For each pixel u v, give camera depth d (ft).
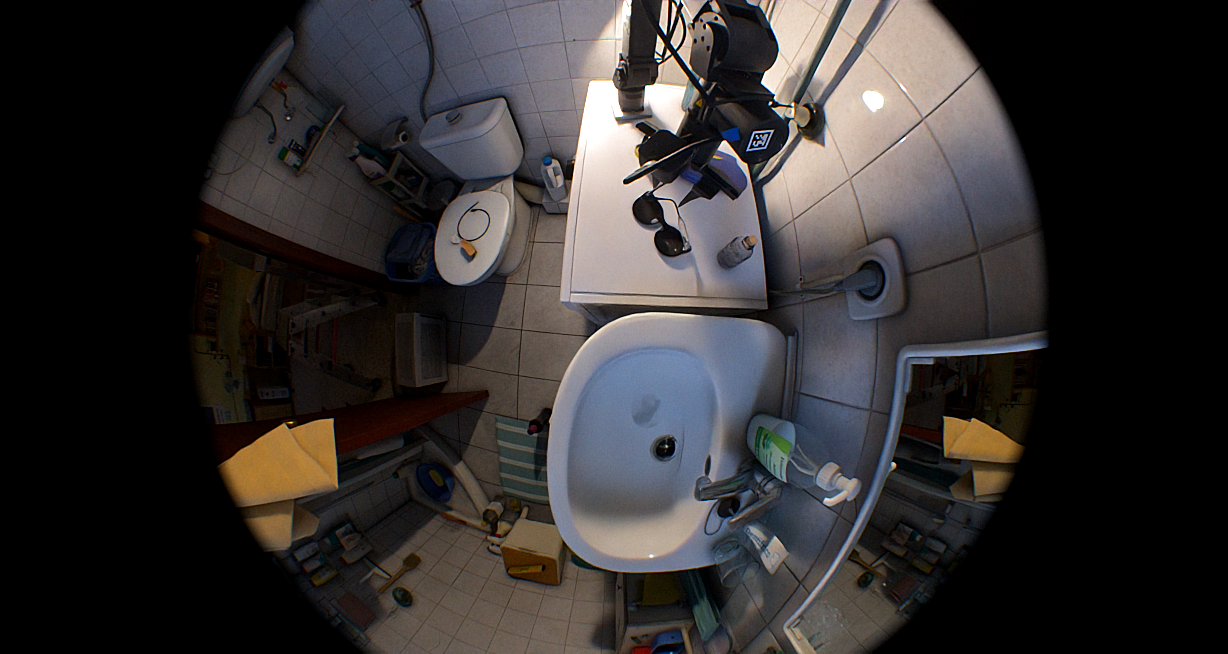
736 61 0.434
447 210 2.930
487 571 2.121
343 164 1.828
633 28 0.762
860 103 0.474
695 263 1.354
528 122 2.632
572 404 1.119
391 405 2.620
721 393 1.126
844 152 0.684
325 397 3.694
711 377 1.146
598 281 1.337
